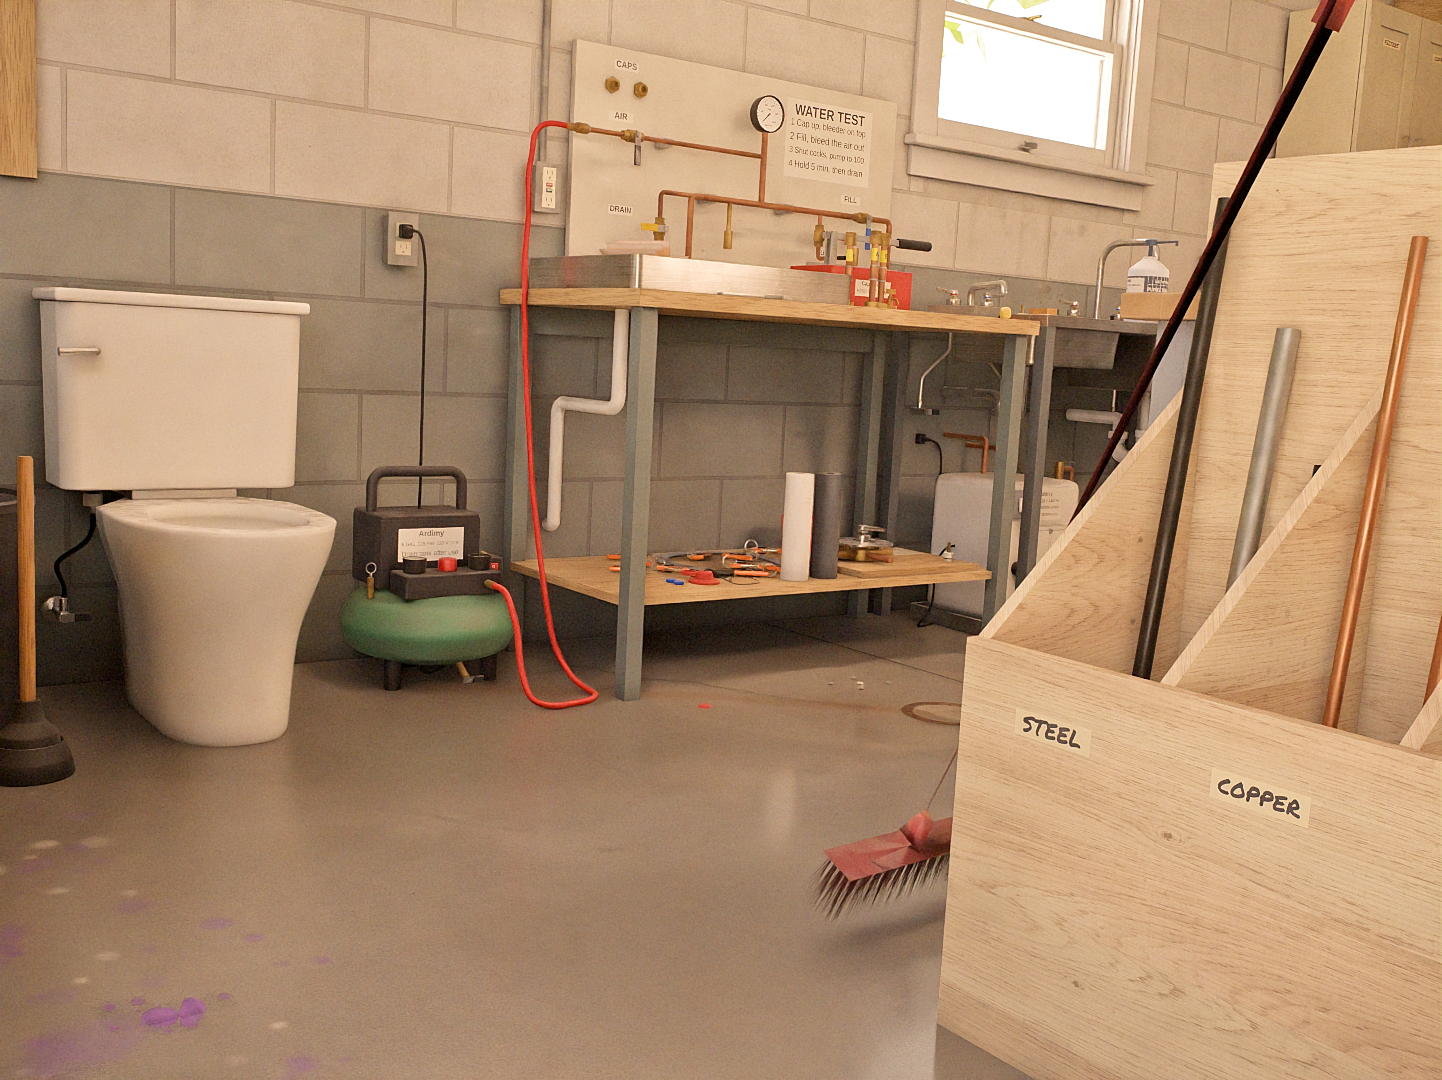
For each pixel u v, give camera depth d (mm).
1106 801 1425
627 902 1933
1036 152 4417
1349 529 1524
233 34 2922
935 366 4239
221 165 2944
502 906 1896
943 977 1619
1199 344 1684
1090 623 1666
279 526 2744
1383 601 1563
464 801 2314
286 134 3014
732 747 2714
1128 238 4679
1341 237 1586
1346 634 1515
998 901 1547
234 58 2929
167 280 2912
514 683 3122
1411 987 1181
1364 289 1567
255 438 2855
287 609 2522
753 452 3877
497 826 2205
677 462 3731
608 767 2543
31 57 2695
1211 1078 1339
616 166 3466
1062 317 3668
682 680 3236
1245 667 1443
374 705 2876
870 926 1897
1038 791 1496
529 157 3237
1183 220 4835
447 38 3195
